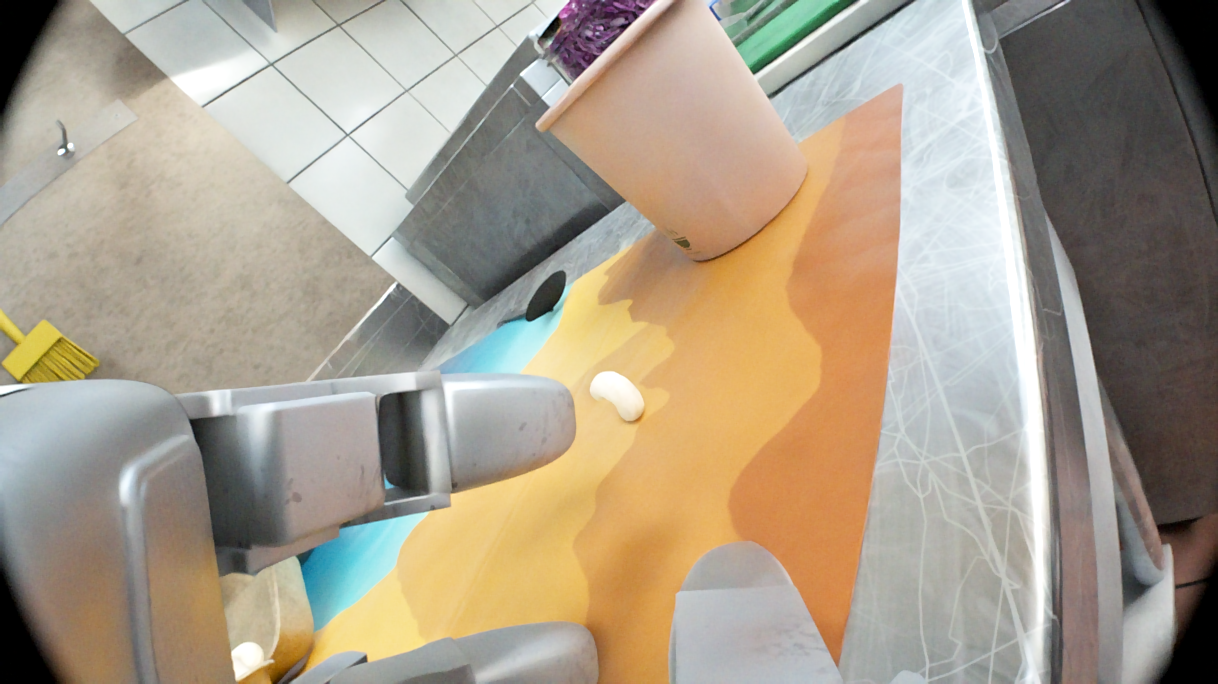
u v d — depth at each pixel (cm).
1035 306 12.4
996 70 22.0
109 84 63.0
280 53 80.1
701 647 5.2
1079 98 36.3
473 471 10.6
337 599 33.6
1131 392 51.4
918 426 12.3
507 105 57.2
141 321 60.1
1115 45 32.6
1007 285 12.9
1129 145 36.7
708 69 22.4
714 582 7.1
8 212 52.4
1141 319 45.7
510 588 20.0
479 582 21.7
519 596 19.2
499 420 10.9
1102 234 42.4
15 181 53.4
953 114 20.0
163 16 69.7
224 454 7.5
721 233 25.7
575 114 23.3
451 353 65.3
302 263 74.2
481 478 10.8
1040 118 38.6
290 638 27.8
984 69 20.7
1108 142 37.4
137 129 64.4
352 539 40.6
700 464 17.0
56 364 51.1
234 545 7.4
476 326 65.5
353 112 85.5
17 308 51.6
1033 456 9.8
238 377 65.5
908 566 10.2
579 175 60.3
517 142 60.3
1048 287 14.2
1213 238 37.6
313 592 38.7
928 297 14.8
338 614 31.4
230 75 74.4
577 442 24.2
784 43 44.9
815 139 28.2
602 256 44.3
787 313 19.2
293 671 30.2
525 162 61.9
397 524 34.8
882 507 11.6
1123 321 46.7
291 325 71.1
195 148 68.7
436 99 96.5
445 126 96.1
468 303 89.7
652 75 21.8
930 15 28.6
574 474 22.4
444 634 20.8
